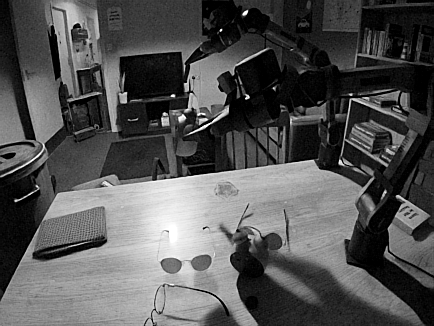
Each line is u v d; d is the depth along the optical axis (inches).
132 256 23.31
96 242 24.54
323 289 19.53
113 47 130.91
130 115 133.34
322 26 104.81
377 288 18.92
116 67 135.66
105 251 23.73
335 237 24.91
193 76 147.18
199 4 131.98
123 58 127.56
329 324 16.72
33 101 104.67
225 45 30.09
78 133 134.47
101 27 124.52
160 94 143.89
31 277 20.10
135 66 130.82
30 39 100.46
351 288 19.28
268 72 16.13
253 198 31.76
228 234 26.10
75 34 186.33
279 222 27.53
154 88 138.09
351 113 81.66
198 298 19.40
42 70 113.42
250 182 35.18
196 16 134.87
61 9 163.86
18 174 42.36
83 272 21.23
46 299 18.30
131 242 25.00
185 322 17.52
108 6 121.55
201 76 148.93
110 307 18.32
